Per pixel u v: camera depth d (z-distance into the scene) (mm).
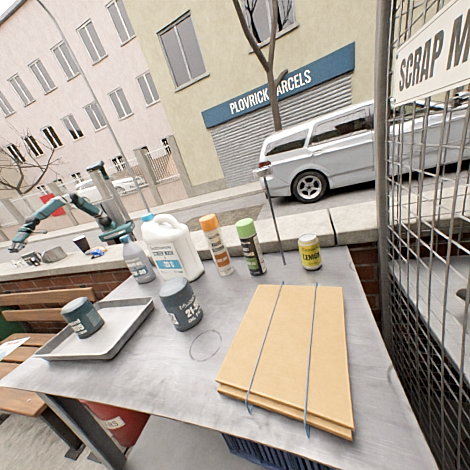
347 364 357
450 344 443
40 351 647
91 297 1259
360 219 771
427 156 3157
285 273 698
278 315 499
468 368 403
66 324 1790
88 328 679
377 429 304
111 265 1212
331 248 756
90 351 618
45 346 659
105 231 2021
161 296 547
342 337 402
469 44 264
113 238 2023
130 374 504
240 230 661
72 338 704
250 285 693
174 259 789
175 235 748
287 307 514
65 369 590
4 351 1522
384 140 573
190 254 802
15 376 631
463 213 607
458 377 878
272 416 346
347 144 3353
